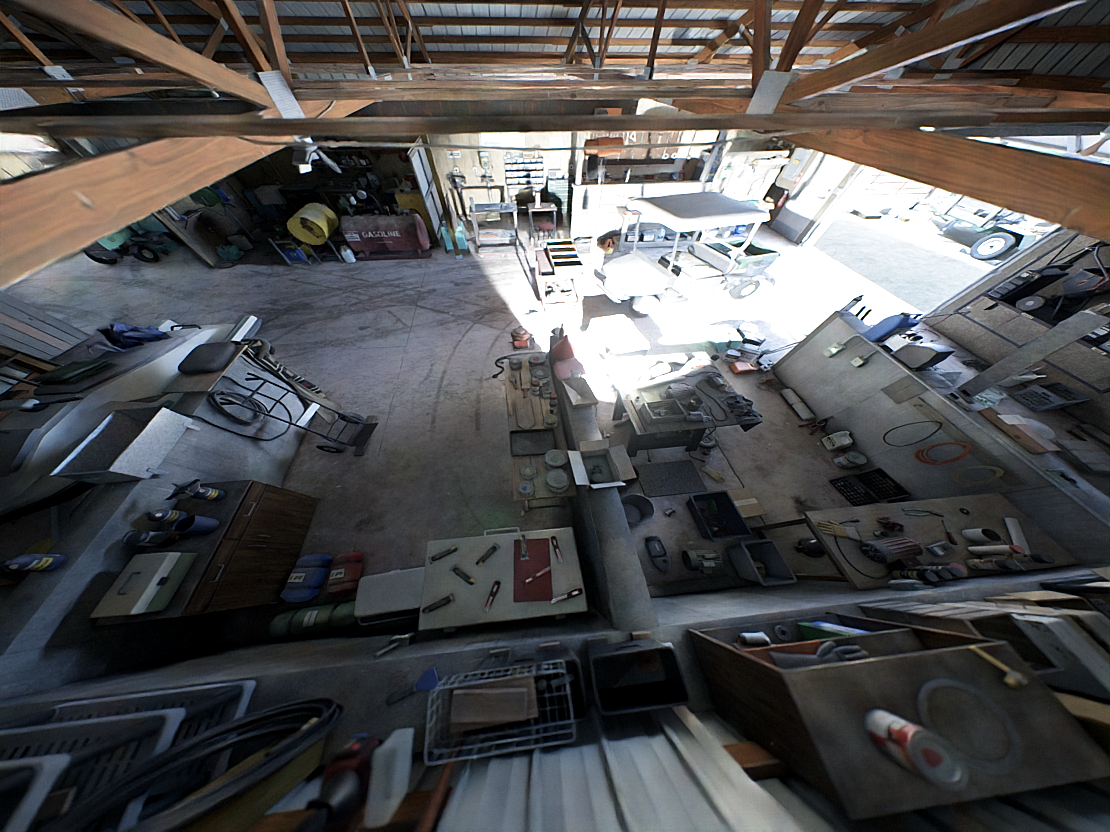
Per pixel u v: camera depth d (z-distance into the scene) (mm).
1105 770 777
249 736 1121
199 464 2367
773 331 4827
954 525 2091
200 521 1974
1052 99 2193
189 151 1000
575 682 1342
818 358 3531
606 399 3879
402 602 2160
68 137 915
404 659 1420
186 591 1822
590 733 1151
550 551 1982
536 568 1914
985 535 2015
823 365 3483
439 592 1831
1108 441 3406
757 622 1517
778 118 1038
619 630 1496
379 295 5484
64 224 695
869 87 3249
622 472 1887
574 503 2681
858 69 1237
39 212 660
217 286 5666
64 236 693
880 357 2921
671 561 2656
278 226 5834
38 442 2170
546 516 2907
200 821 807
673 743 1029
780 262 6391
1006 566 1767
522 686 1151
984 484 2346
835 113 1094
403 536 2783
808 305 5321
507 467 3245
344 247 6134
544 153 7119
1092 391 3578
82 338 4580
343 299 5393
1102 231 773
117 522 1869
